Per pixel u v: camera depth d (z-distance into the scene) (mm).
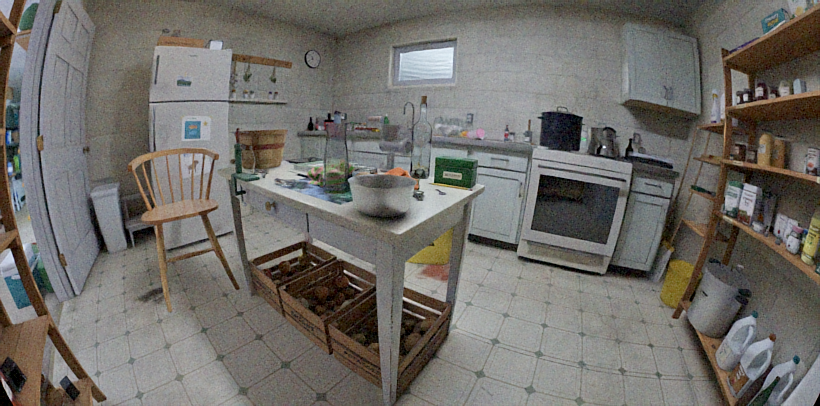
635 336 894
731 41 537
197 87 1420
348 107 3416
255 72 2435
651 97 1362
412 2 2250
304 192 713
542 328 1109
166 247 1363
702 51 939
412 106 2748
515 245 2033
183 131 1402
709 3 624
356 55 3197
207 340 800
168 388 468
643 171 1336
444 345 1035
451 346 1029
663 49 1188
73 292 496
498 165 1920
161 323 763
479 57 2371
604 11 1583
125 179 1358
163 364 558
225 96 1657
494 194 1984
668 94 1264
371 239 580
